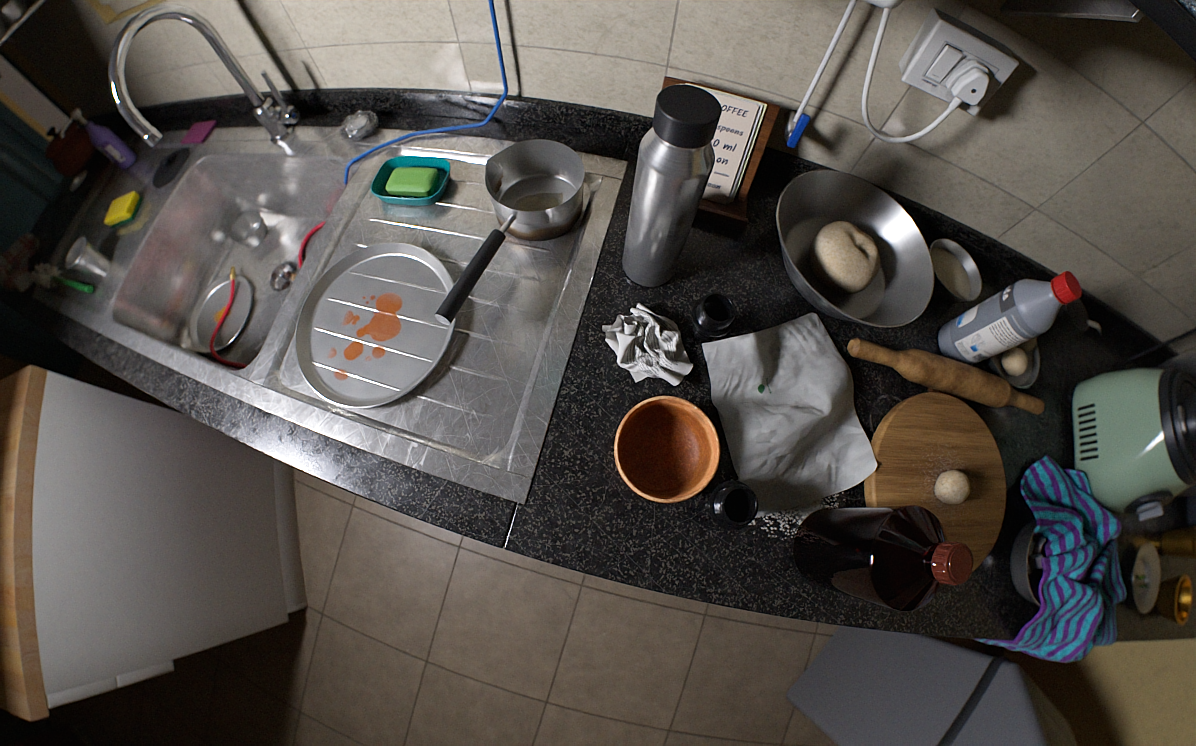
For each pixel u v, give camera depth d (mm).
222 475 967
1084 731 540
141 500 679
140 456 702
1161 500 290
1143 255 340
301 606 1152
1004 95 303
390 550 1242
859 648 959
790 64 402
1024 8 197
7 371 1182
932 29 268
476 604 1192
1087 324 442
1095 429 387
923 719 604
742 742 1033
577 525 446
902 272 495
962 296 490
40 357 1243
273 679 1103
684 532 441
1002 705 469
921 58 298
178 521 773
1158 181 247
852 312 510
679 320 511
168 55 528
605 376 493
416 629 1169
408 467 468
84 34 442
